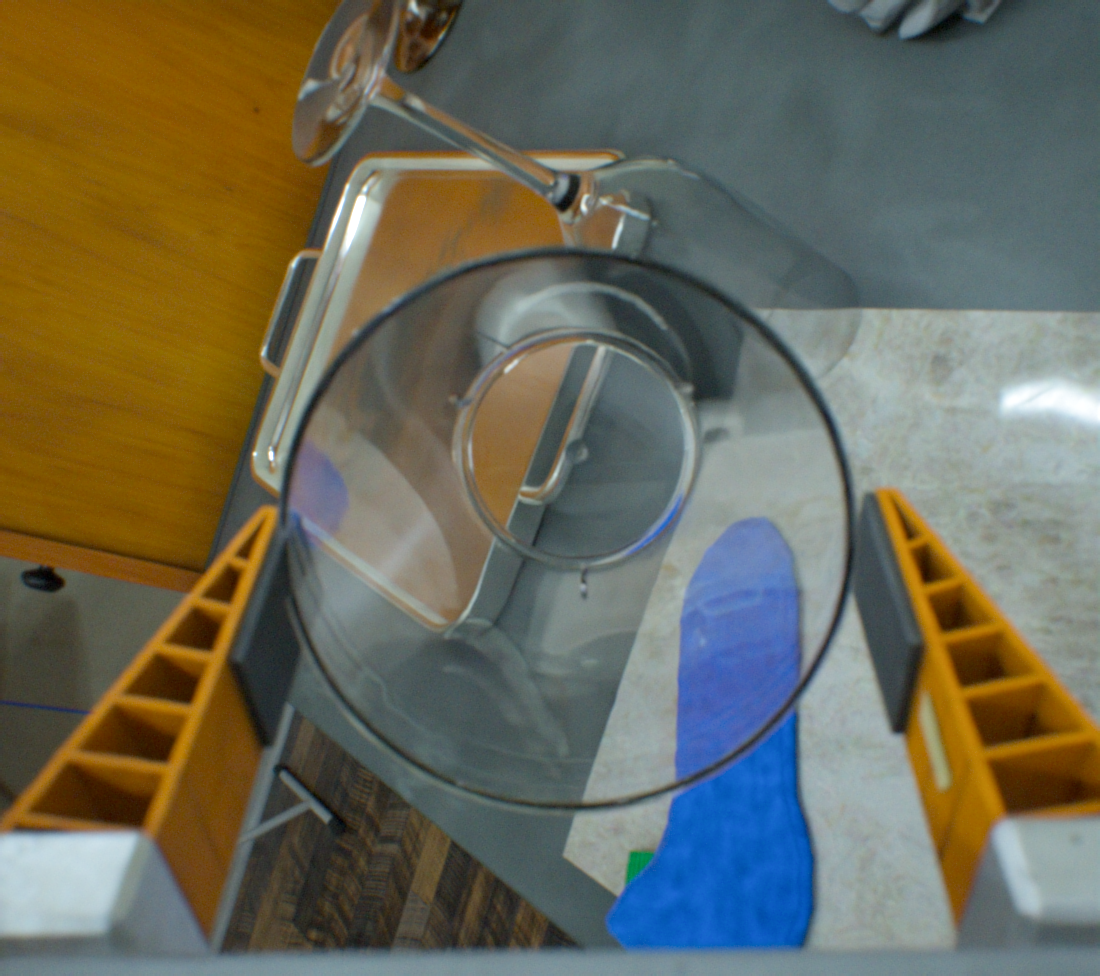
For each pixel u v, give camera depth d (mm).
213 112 842
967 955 95
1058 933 105
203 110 837
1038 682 130
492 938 1912
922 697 140
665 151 542
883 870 352
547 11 674
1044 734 132
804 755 387
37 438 809
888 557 151
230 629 146
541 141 640
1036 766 124
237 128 854
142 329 839
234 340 881
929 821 139
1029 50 387
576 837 468
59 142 783
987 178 388
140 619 2489
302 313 811
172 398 861
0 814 2384
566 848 472
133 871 113
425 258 708
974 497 359
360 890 2283
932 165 408
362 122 869
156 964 99
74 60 780
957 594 146
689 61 545
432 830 2134
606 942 440
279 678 158
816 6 481
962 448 368
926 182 409
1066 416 341
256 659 148
